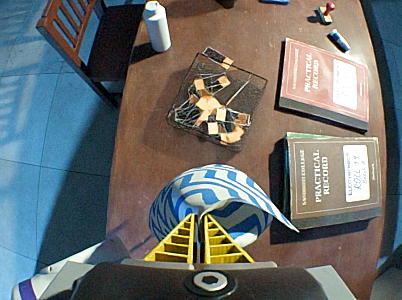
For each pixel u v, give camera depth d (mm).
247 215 235
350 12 702
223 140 593
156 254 96
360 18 700
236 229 205
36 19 1493
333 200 551
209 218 141
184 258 94
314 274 62
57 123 1355
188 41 651
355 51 671
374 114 636
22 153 1314
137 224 567
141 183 584
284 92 620
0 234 1210
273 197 588
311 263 560
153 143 601
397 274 1122
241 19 670
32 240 1223
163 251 105
